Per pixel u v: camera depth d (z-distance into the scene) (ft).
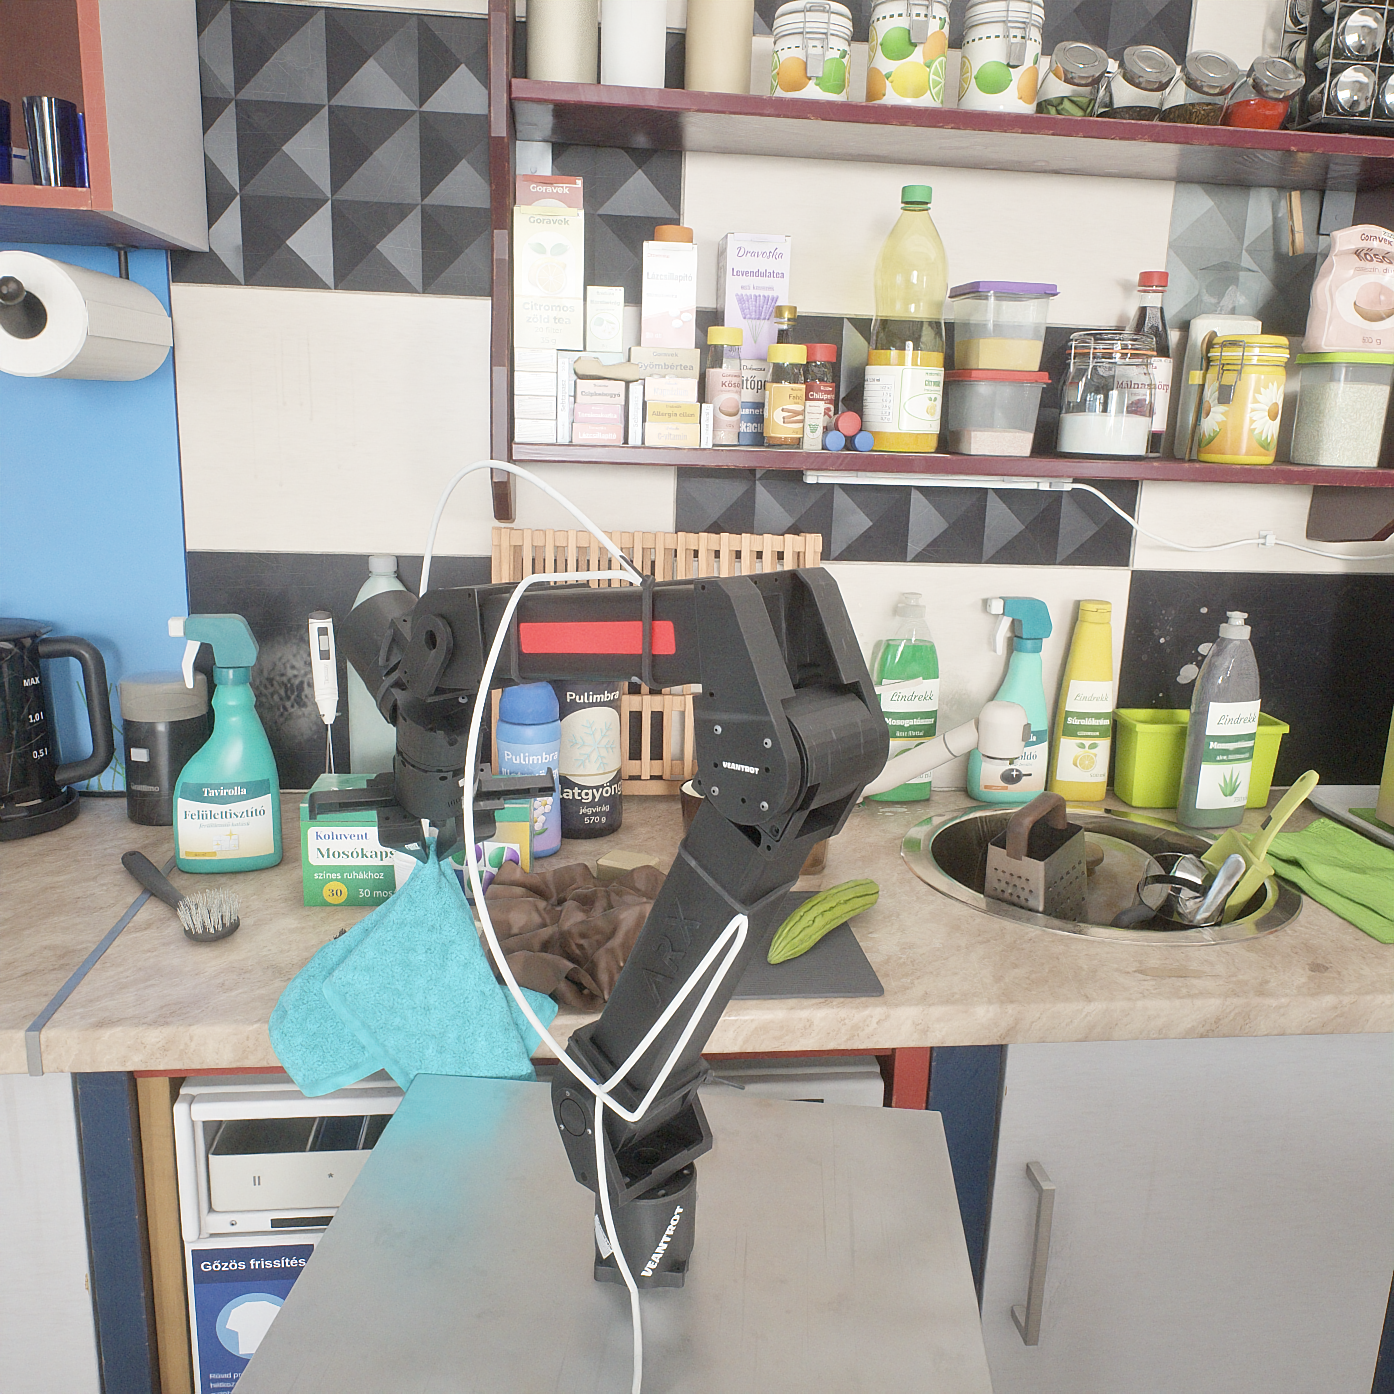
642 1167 2.377
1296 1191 3.759
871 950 3.743
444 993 3.072
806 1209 2.618
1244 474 4.509
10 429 4.579
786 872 2.081
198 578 4.787
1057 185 4.833
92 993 3.307
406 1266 2.404
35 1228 3.291
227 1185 3.358
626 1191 2.284
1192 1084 3.625
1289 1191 3.756
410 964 3.048
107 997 3.288
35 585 4.717
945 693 5.259
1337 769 5.576
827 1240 2.523
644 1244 2.343
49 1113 3.221
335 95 4.472
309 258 4.579
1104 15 4.726
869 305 4.853
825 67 4.070
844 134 4.255
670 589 2.046
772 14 4.587
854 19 4.623
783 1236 2.530
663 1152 2.427
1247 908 4.522
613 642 2.135
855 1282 2.404
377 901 3.931
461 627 2.391
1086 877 4.249
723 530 4.993
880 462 4.338
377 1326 2.247
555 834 4.414
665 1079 2.305
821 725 1.918
